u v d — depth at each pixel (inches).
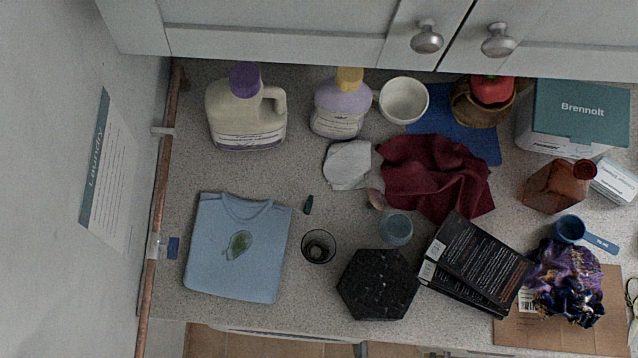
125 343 45.74
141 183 47.18
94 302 36.80
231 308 47.83
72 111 30.49
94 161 34.38
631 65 26.53
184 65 55.14
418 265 47.86
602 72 27.36
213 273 48.13
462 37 25.73
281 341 80.50
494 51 24.17
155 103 50.19
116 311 42.31
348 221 49.45
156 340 58.63
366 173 50.67
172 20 27.39
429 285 46.54
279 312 47.48
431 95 52.47
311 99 53.19
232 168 51.61
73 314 32.98
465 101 47.77
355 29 26.56
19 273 25.50
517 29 24.73
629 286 46.34
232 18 26.71
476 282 44.60
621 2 22.86
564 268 45.91
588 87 46.62
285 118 47.94
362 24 26.12
